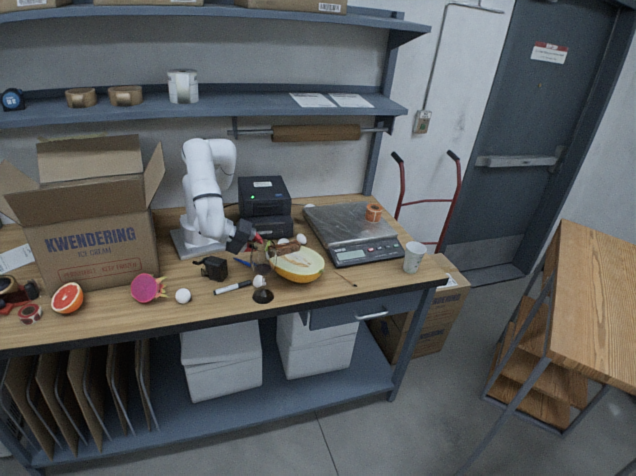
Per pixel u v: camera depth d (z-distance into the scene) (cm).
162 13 101.1
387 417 191.9
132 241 117.5
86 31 122.0
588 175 262.0
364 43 157.7
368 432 184.2
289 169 180.9
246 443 173.8
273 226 151.9
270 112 132.6
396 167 201.1
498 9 166.8
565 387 184.1
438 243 218.0
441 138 199.8
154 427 159.3
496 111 220.0
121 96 119.7
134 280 119.7
